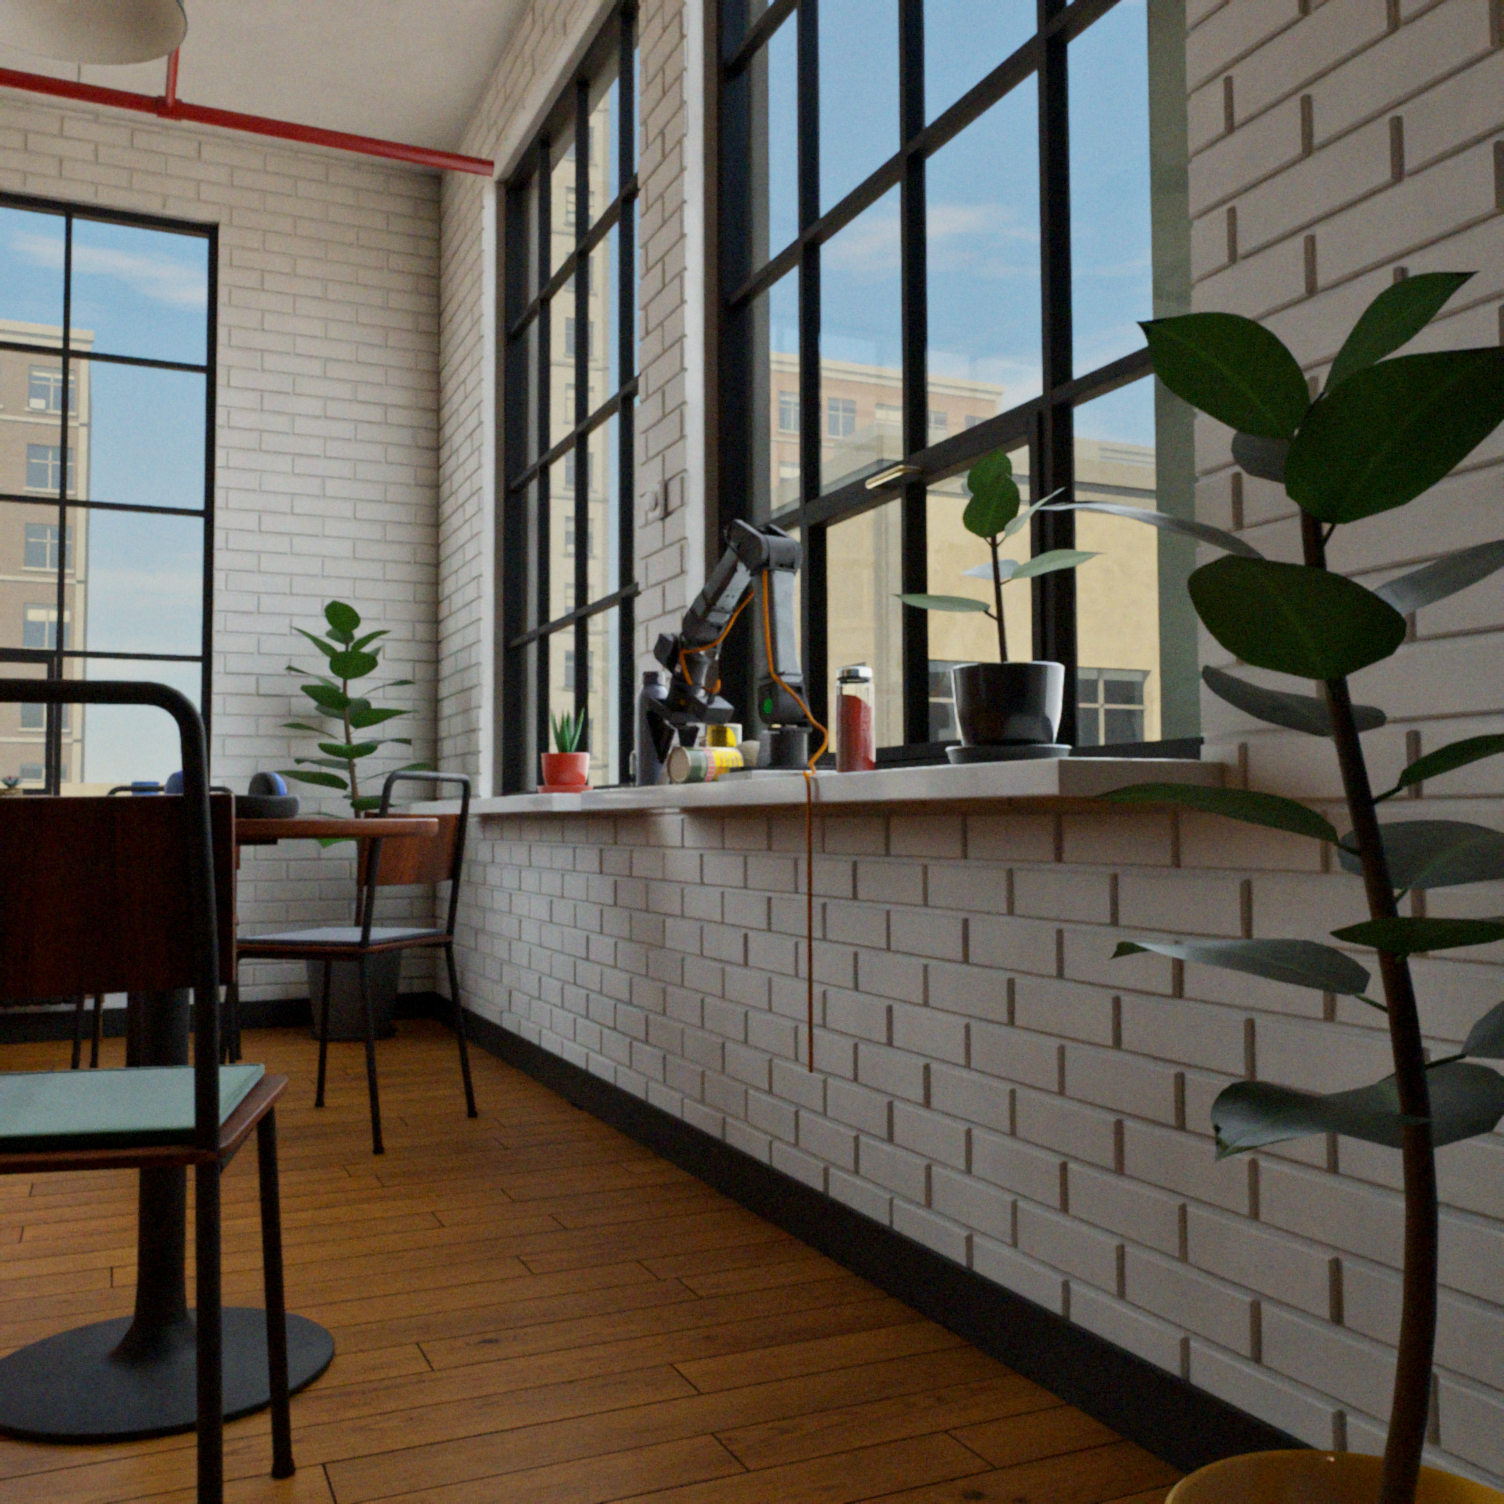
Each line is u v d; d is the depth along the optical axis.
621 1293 2.226
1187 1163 1.628
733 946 2.817
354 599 5.359
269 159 5.301
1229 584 0.875
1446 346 1.325
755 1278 2.296
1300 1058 1.473
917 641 2.392
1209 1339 1.590
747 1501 1.543
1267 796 0.889
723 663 3.094
